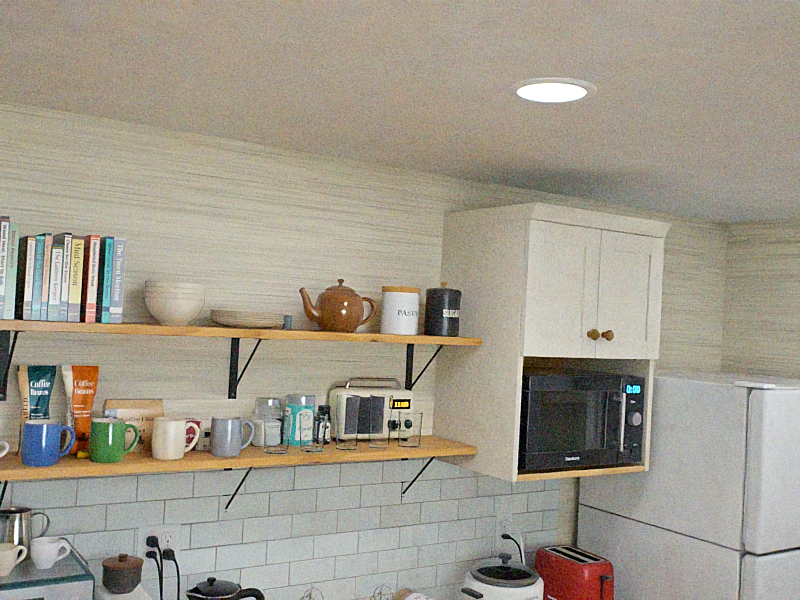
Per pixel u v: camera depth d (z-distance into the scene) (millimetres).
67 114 2112
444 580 2758
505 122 1975
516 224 2441
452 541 2777
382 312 2465
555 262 2459
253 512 2389
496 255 2509
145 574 2225
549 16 1279
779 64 1447
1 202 2032
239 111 2008
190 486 2288
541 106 1812
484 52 1467
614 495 2898
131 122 2196
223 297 2341
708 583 2568
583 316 2512
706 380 2714
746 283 3462
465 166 2570
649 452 2783
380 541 2622
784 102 1680
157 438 2042
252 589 2216
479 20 1312
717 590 2541
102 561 2165
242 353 2374
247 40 1472
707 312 3487
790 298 3296
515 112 1875
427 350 2720
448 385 2672
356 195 2569
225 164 2340
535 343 2410
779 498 2486
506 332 2451
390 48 1473
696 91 1636
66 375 2050
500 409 2454
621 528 2864
